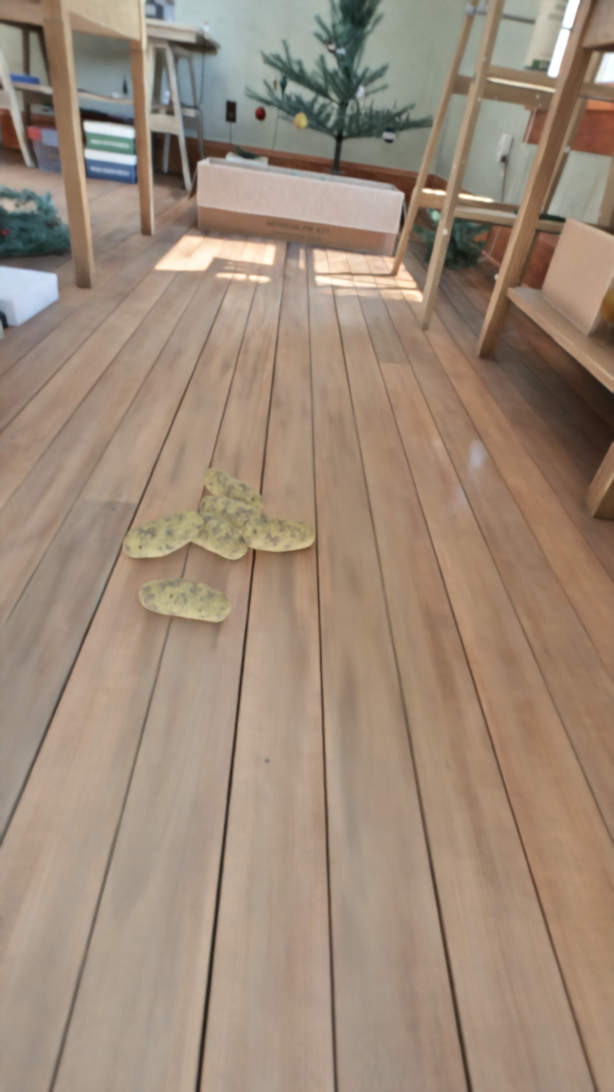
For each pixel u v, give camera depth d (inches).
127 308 54.97
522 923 16.12
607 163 68.45
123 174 120.16
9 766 17.80
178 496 30.77
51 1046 12.83
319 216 89.49
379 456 37.43
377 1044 13.59
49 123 142.84
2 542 26.02
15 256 64.23
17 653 21.24
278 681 21.77
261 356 49.30
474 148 120.52
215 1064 12.95
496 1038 13.98
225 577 26.08
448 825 18.11
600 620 27.08
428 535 30.89
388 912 15.90
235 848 16.73
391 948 15.21
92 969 14.03
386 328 60.83
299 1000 14.07
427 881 16.68
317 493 32.82
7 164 120.81
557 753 20.81
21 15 59.95
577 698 23.03
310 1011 13.93
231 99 141.13
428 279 61.84
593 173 71.46
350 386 46.47
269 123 144.28
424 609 26.10
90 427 35.53
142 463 32.96
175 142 145.77
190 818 17.25
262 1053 13.20
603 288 40.63
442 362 54.28
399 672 22.98
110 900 15.26
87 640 22.15
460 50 62.47
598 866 17.69
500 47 110.00
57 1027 13.10
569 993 14.94
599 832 18.58
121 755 18.57
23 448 32.59
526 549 31.03
